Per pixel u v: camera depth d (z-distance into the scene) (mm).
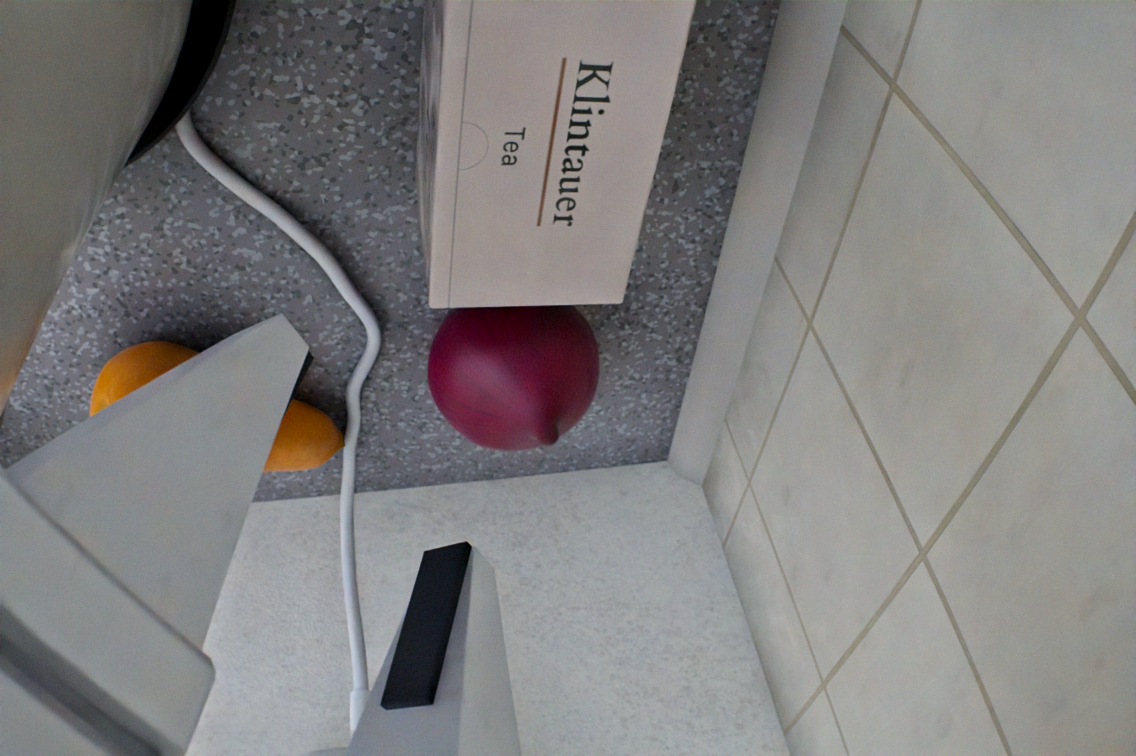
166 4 198
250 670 398
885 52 266
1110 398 186
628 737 395
